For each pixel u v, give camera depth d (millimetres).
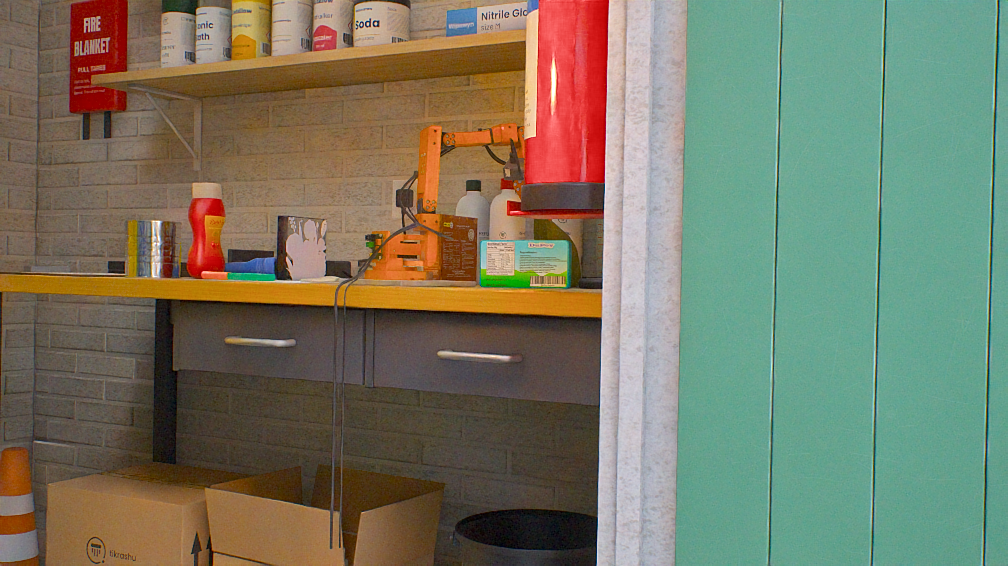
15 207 2791
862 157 1010
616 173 1168
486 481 2154
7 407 2783
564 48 1276
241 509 1928
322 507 2206
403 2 2103
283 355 1740
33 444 2873
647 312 1148
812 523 1030
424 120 2234
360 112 2313
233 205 2503
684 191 1083
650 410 1148
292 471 2197
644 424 1148
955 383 977
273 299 1717
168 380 2547
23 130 2806
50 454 2821
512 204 1352
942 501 982
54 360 2813
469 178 2179
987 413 968
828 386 1024
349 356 1672
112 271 2360
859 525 1012
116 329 2702
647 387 1150
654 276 1146
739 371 1059
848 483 1016
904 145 995
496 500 2141
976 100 969
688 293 1081
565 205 1273
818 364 1028
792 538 1038
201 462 2554
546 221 1804
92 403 2741
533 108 1307
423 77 2207
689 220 1080
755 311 1053
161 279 1848
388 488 2130
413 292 1580
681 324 1084
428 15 2224
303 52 2225
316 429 2374
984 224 967
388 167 2275
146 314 2642
